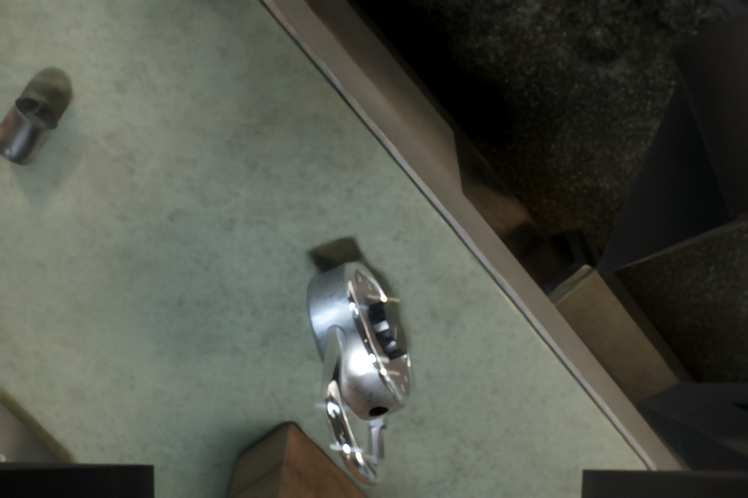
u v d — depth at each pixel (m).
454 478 0.384
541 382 0.365
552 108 1.145
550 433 0.375
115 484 0.102
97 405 0.377
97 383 0.372
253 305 0.356
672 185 0.134
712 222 0.125
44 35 0.318
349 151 0.331
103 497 0.099
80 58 0.321
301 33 0.318
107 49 0.319
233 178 0.337
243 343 0.363
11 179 0.339
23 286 0.356
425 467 0.383
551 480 0.384
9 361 0.370
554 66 1.124
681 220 0.134
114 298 0.357
